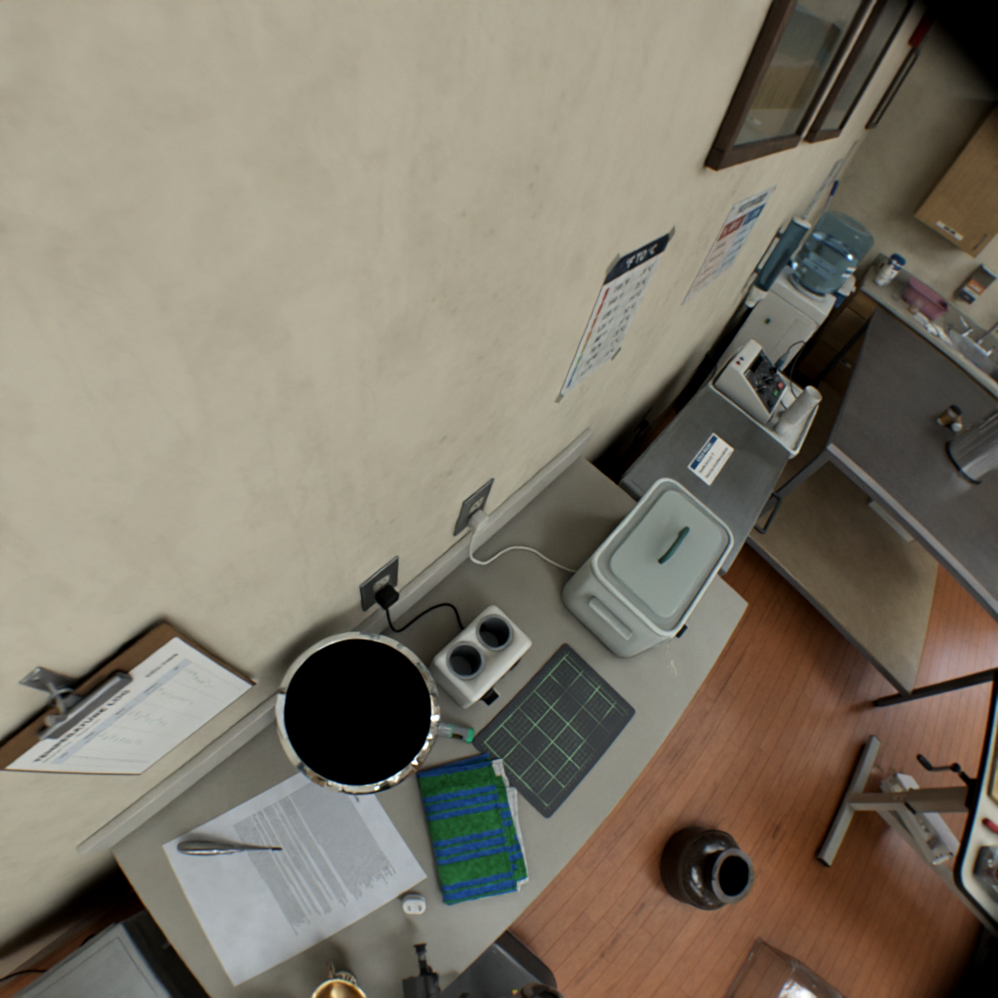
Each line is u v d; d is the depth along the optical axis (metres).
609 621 0.851
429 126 0.228
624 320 0.745
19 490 0.208
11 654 0.272
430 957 0.648
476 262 0.357
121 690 0.386
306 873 0.717
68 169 0.131
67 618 0.297
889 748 1.574
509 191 0.316
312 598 0.616
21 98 0.104
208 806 0.766
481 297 0.400
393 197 0.253
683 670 0.929
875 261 2.270
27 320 0.159
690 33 0.292
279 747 0.834
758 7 0.316
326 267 0.261
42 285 0.155
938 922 1.143
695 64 0.332
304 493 0.425
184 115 0.146
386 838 0.757
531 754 0.841
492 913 0.690
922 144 1.659
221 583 0.425
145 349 0.214
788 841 1.412
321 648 0.642
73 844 0.610
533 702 0.893
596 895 1.362
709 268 0.957
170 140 0.150
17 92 0.101
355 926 0.673
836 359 2.372
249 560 0.435
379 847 0.748
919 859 1.299
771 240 1.444
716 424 1.403
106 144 0.135
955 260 1.862
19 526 0.221
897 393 1.570
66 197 0.138
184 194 0.172
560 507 1.132
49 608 0.277
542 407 0.752
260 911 0.676
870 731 1.623
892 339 1.824
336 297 0.285
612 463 2.172
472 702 0.788
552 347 0.602
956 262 1.863
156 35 0.116
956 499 1.269
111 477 0.252
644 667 0.933
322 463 0.412
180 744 0.643
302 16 0.142
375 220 0.258
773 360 1.938
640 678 0.921
